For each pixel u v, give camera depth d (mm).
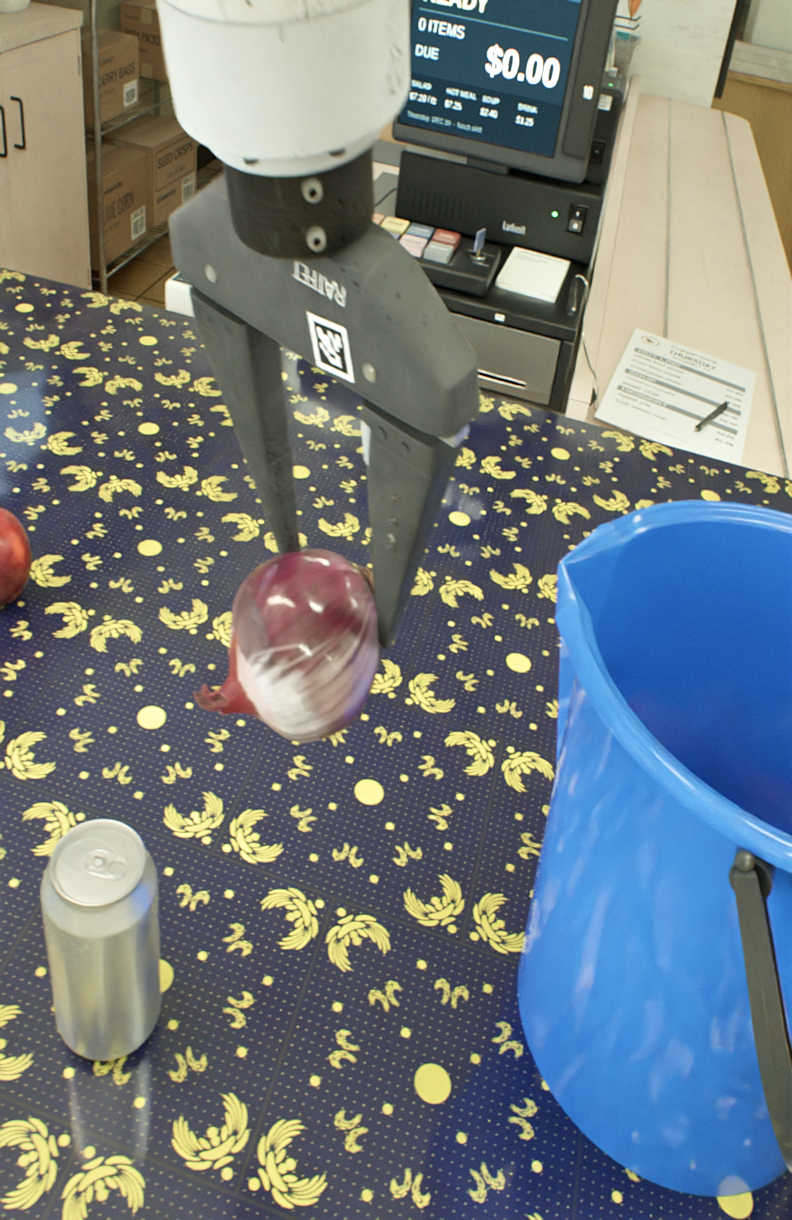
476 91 1393
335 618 443
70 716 795
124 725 796
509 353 1361
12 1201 528
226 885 696
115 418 1151
